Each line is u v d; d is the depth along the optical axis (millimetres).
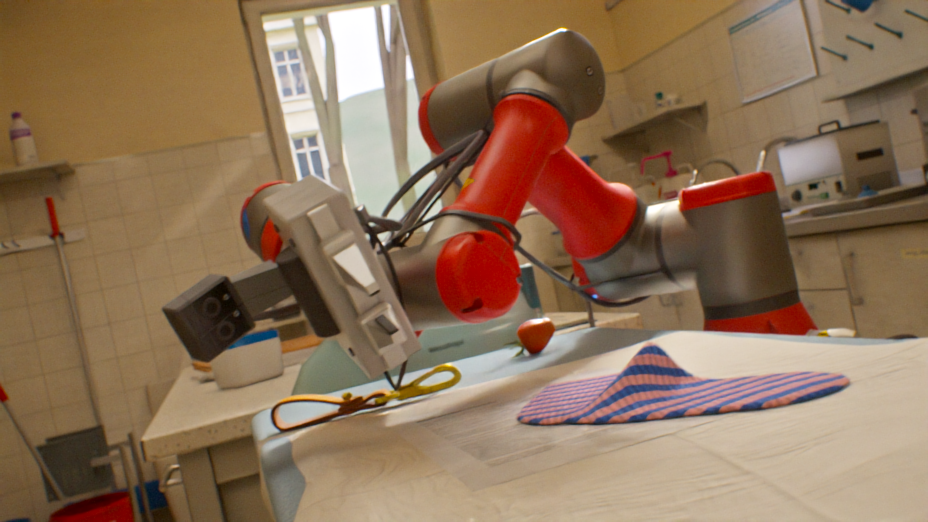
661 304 3350
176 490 3538
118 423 3922
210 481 1076
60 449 3326
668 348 697
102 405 3909
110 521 3349
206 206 4063
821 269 2487
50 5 3934
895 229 2190
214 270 4058
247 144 4123
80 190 3929
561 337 946
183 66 4067
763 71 3527
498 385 701
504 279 628
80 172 3932
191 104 4068
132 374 3947
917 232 2125
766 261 822
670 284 893
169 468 1371
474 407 626
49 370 3861
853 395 428
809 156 2776
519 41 4491
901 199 2374
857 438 351
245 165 4116
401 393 715
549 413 527
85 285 3915
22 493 3811
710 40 3832
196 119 4070
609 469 382
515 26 4490
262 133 4139
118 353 3936
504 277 628
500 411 589
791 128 3449
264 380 1440
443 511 385
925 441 321
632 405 486
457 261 606
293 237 515
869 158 2656
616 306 968
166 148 4027
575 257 914
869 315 2343
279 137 4330
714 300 843
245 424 1067
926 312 2152
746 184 822
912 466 300
